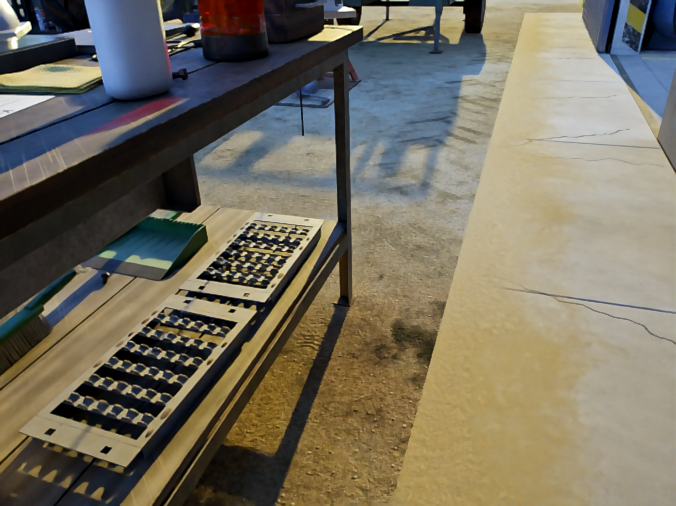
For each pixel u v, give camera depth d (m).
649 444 1.174
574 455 1.155
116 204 0.690
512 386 1.336
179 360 0.997
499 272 1.797
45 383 1.008
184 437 0.888
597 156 2.727
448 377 1.370
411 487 1.096
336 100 1.399
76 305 1.229
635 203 2.235
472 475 1.117
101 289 1.284
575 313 1.591
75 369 1.039
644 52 5.127
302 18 1.158
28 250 0.510
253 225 1.487
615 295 1.665
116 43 0.679
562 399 1.296
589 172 2.544
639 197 2.285
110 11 0.662
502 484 1.096
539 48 5.461
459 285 1.735
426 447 1.182
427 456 1.161
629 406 1.271
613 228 2.048
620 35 4.990
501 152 2.813
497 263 1.847
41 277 0.592
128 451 0.826
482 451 1.169
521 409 1.270
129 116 0.655
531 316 1.584
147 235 1.513
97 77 0.820
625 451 1.160
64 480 0.821
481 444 1.185
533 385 1.338
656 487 1.082
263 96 0.930
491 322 1.563
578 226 2.070
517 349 1.457
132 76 0.704
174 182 0.779
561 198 2.297
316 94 3.925
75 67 0.885
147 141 0.609
